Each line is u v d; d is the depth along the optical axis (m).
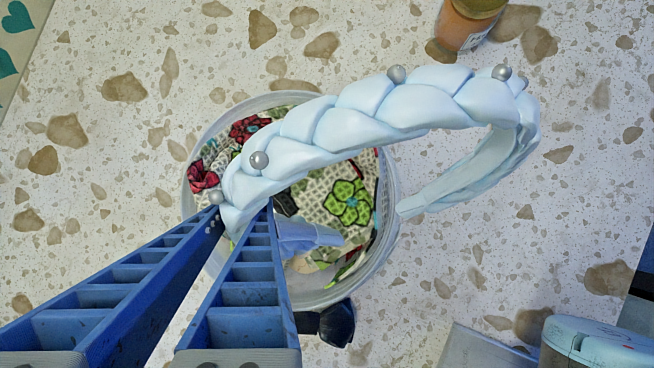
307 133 0.111
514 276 0.438
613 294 0.425
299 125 0.112
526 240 0.440
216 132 0.301
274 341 0.082
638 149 0.435
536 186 0.443
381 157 0.265
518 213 0.443
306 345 0.457
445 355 0.424
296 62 0.487
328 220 0.303
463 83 0.115
